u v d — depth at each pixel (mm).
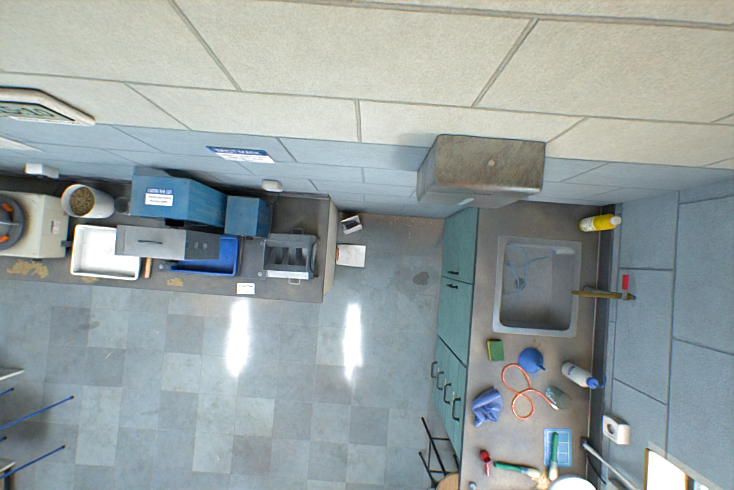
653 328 1208
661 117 634
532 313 1663
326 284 1907
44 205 1618
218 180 1574
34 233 1607
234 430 2367
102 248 1772
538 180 789
